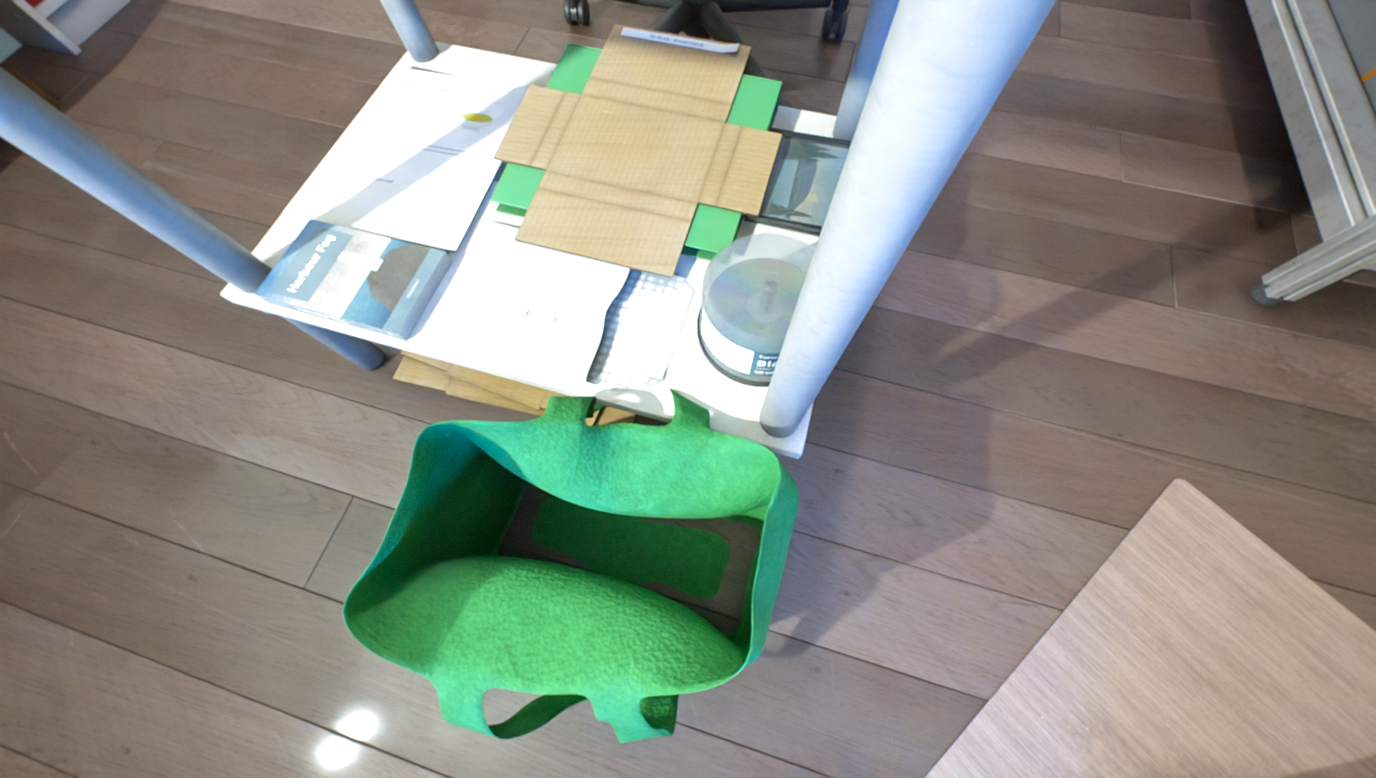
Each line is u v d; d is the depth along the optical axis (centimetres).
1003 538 65.4
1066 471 68.6
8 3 98.4
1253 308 77.9
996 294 79.8
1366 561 63.4
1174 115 94.2
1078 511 66.5
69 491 70.3
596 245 55.5
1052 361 75.0
